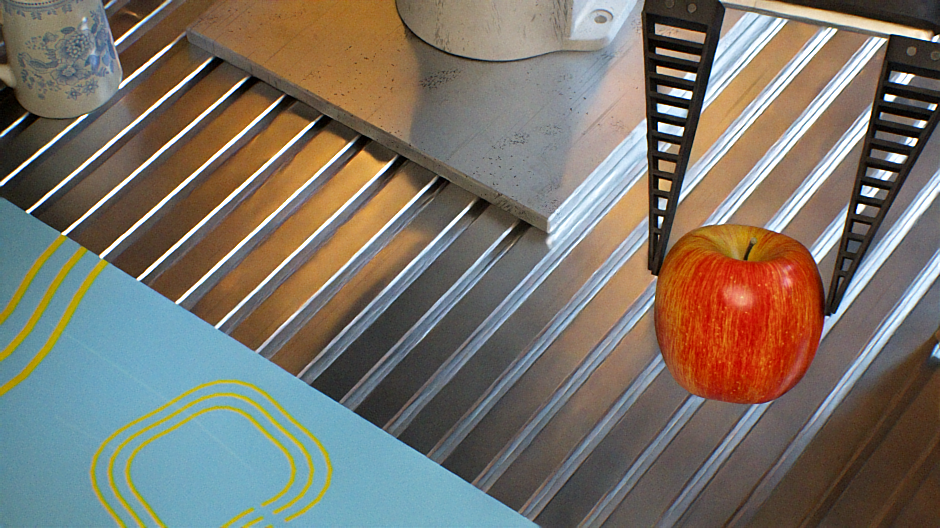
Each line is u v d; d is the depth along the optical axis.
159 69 1.329
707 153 1.266
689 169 1.256
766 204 1.234
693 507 1.085
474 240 1.220
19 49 1.261
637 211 1.233
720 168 1.256
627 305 1.182
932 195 1.252
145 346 1.169
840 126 1.278
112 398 1.144
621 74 1.295
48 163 1.273
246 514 1.088
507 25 1.290
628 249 1.225
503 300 1.187
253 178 1.261
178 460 1.113
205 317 1.184
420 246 1.217
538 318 1.177
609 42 1.313
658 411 1.129
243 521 1.085
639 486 1.095
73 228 1.237
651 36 0.864
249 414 1.134
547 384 1.144
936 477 1.094
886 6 0.830
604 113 1.271
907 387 1.146
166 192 1.253
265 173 1.271
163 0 1.376
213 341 1.170
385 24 1.333
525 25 1.291
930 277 1.207
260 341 1.170
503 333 1.170
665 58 0.862
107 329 1.178
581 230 1.235
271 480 1.103
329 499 1.093
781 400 1.132
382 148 1.275
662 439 1.130
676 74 1.293
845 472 1.112
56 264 1.214
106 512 1.091
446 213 1.235
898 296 1.182
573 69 1.299
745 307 0.823
